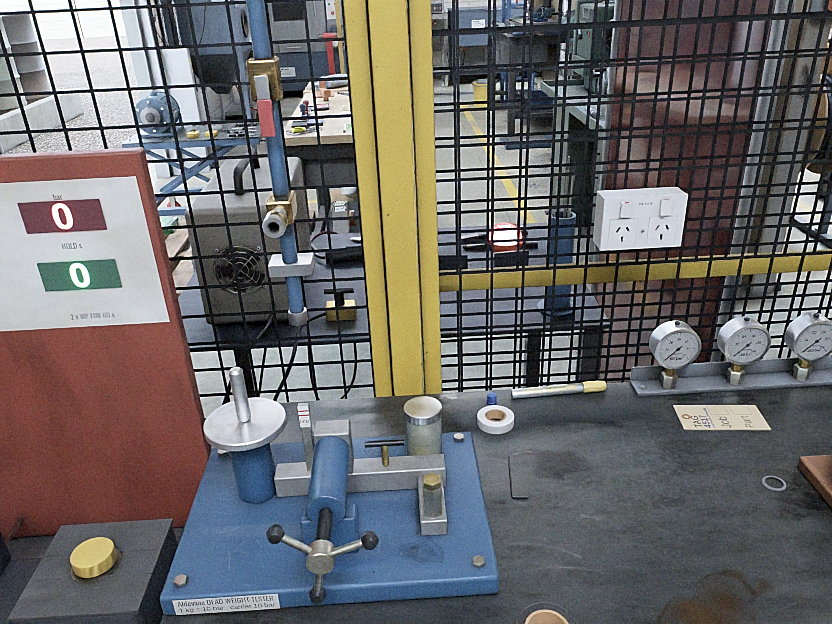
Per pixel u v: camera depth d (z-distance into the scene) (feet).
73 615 2.608
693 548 2.583
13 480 3.421
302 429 2.675
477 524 2.612
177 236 12.998
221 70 19.637
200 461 3.418
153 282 2.964
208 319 4.499
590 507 2.797
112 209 2.808
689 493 2.846
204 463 3.425
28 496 3.471
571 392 3.508
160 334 3.083
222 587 2.394
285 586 2.387
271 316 4.393
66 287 2.951
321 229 12.577
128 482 3.459
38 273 2.921
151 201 2.819
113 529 3.000
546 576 2.495
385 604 2.414
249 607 2.397
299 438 3.288
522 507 2.813
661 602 2.375
